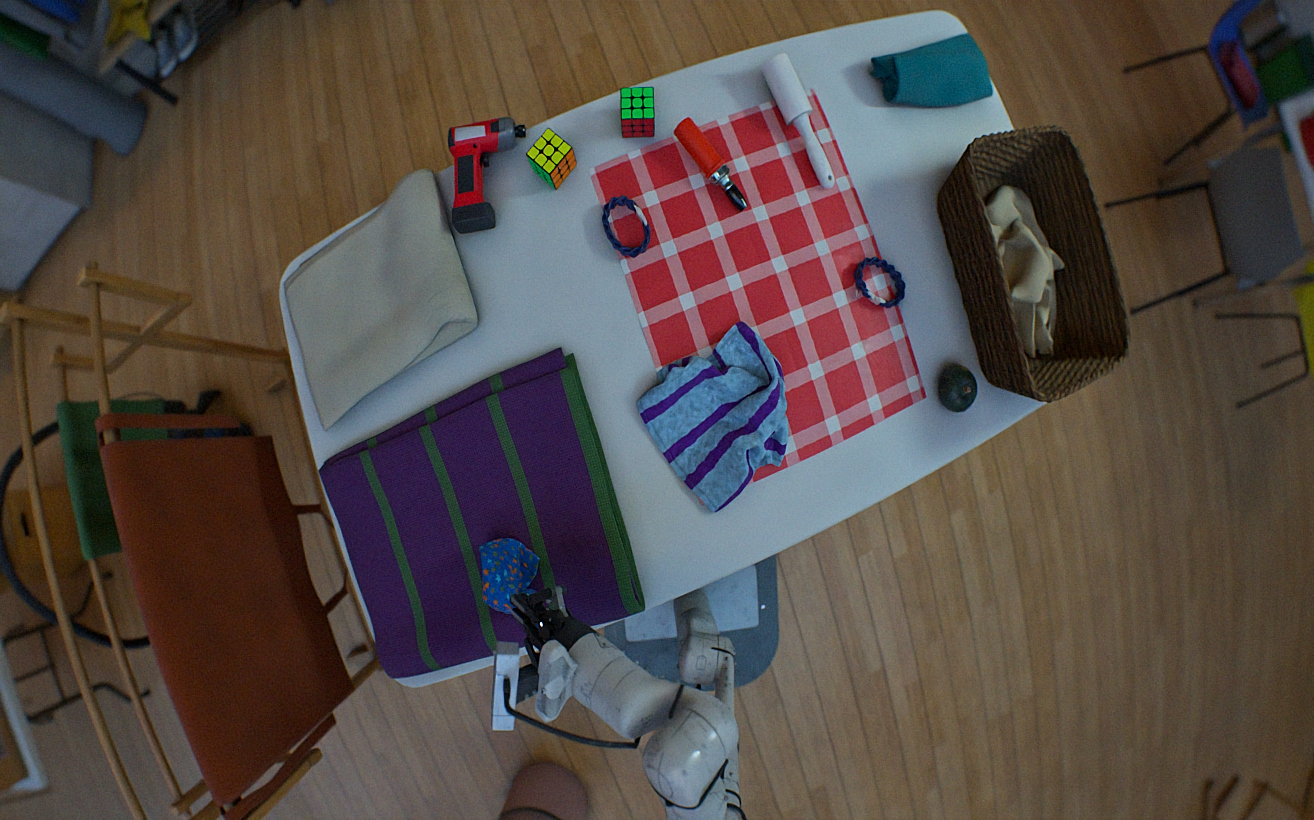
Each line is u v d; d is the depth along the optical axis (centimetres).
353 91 152.8
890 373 76.3
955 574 149.1
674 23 152.8
